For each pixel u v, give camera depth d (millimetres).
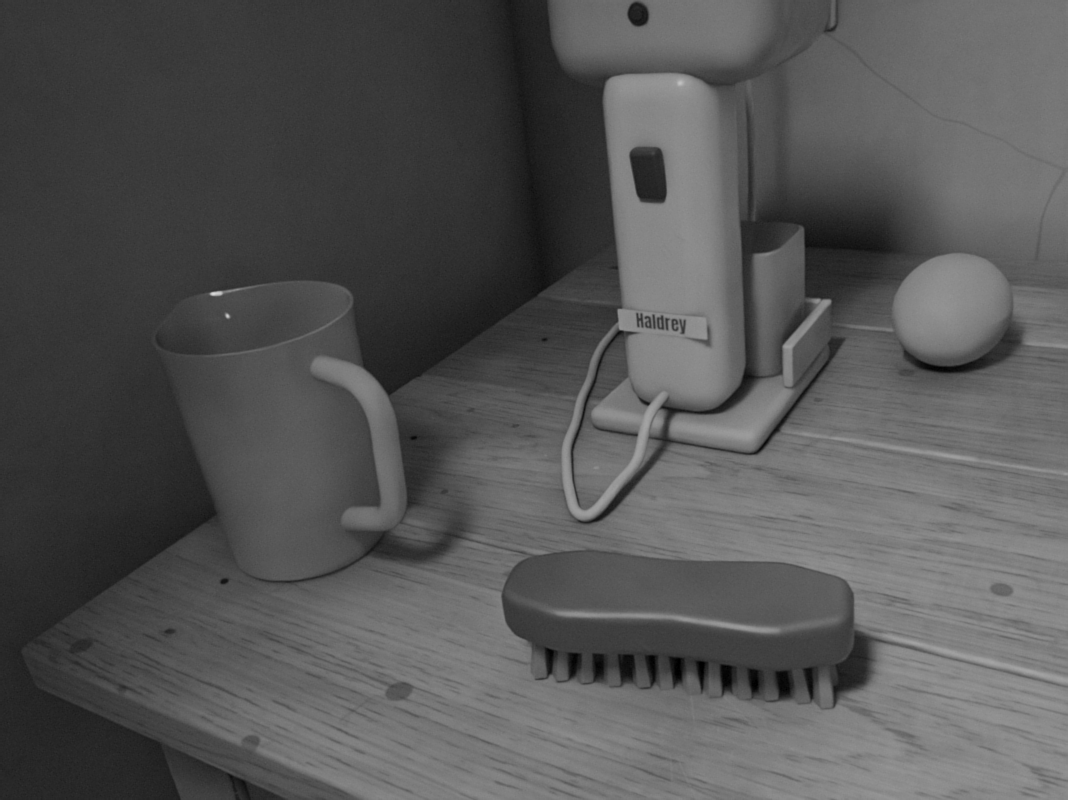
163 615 478
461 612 453
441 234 859
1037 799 330
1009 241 771
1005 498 481
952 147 763
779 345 631
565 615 377
